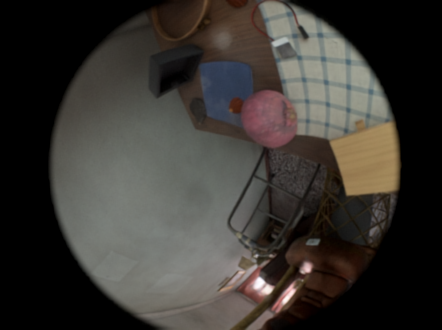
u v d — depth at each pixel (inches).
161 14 4.88
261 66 5.76
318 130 6.14
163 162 24.45
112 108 14.07
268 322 5.87
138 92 16.39
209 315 59.72
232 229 28.95
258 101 5.31
